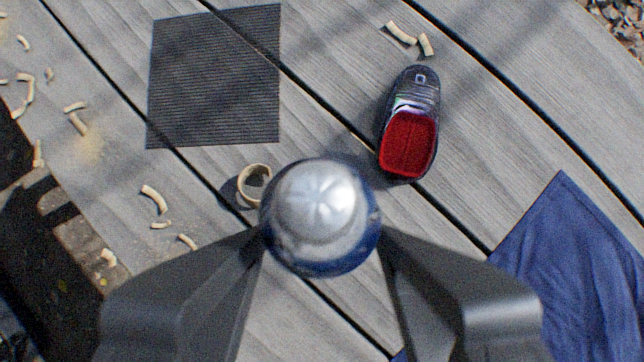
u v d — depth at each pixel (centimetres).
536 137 26.5
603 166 25.8
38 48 31.8
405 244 11.1
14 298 116.0
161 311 6.8
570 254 25.7
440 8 27.7
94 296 116.0
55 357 117.3
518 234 26.2
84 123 30.6
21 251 120.6
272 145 28.6
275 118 28.6
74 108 30.6
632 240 25.2
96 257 116.4
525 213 26.3
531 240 26.1
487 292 7.3
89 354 115.6
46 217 119.5
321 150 28.2
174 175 29.4
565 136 26.4
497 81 27.0
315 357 27.5
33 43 31.9
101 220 30.0
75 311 116.7
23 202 121.2
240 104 29.0
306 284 28.3
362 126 27.9
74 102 30.9
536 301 7.0
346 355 27.3
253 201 27.2
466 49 27.9
